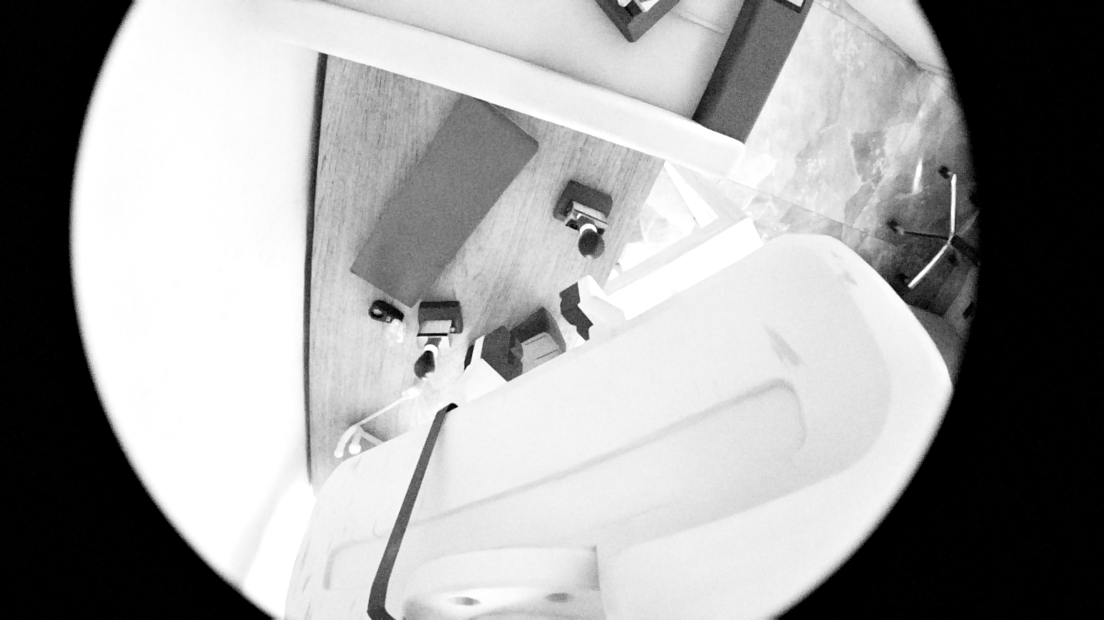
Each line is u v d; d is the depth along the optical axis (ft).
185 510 1.199
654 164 1.612
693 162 0.939
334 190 1.713
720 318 0.304
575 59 0.925
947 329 4.431
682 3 0.857
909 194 4.301
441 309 1.923
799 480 0.173
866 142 4.051
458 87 0.880
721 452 0.235
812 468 0.178
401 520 0.307
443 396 2.297
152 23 0.690
